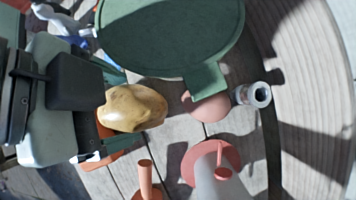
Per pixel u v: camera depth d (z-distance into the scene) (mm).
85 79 65
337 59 69
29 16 308
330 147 89
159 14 97
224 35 93
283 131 186
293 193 158
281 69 159
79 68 62
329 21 63
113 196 234
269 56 177
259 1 145
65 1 233
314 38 87
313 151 117
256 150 207
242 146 209
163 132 220
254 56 307
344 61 63
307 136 129
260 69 301
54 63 51
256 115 206
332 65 76
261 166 207
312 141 119
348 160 63
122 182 230
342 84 69
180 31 96
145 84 220
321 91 97
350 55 75
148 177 176
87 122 78
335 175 77
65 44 72
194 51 95
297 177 151
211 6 93
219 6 92
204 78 94
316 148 112
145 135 223
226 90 209
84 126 74
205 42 94
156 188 224
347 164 64
